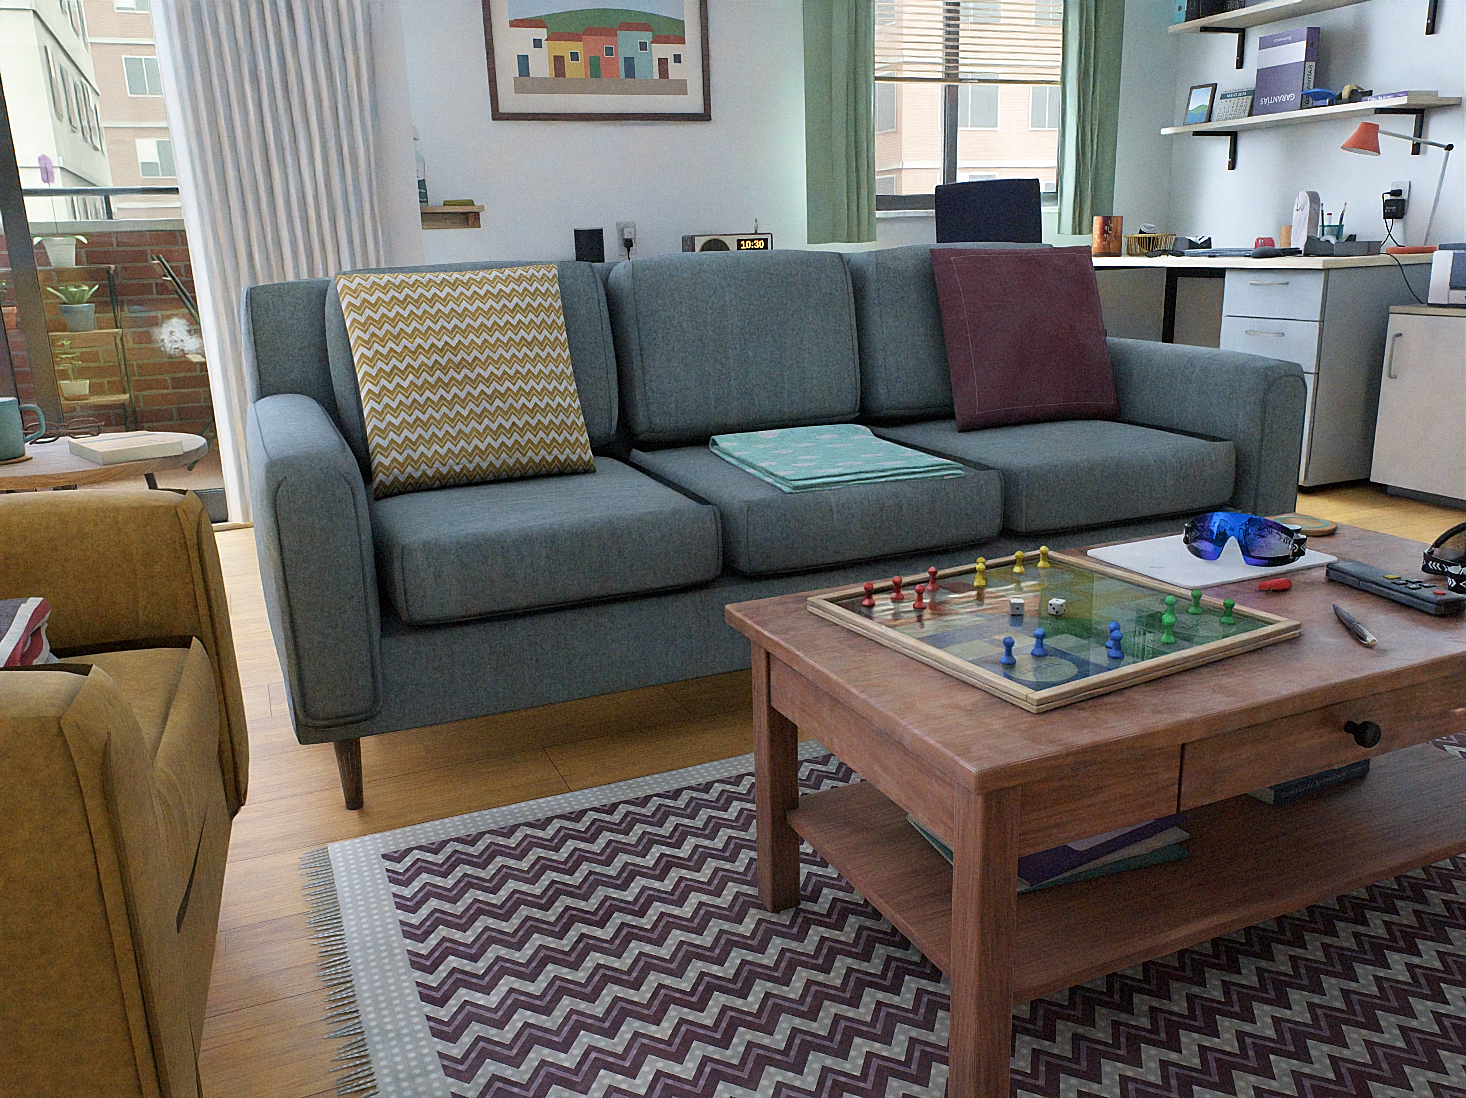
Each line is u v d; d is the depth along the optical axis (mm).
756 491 2061
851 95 4225
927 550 2140
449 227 3950
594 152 4089
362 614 1761
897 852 1421
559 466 2219
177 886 1003
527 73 3931
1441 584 1487
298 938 1546
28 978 776
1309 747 1235
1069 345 2599
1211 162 4845
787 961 1459
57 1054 797
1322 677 1198
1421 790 1532
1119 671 1186
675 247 4282
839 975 1428
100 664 1279
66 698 795
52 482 1829
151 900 831
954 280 2580
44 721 760
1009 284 2583
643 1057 1295
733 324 2471
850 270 2683
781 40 4254
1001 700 1167
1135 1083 1232
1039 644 1249
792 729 1507
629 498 2012
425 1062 1298
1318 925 1497
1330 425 3802
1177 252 4376
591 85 4020
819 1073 1261
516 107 3943
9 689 787
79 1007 796
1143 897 1309
